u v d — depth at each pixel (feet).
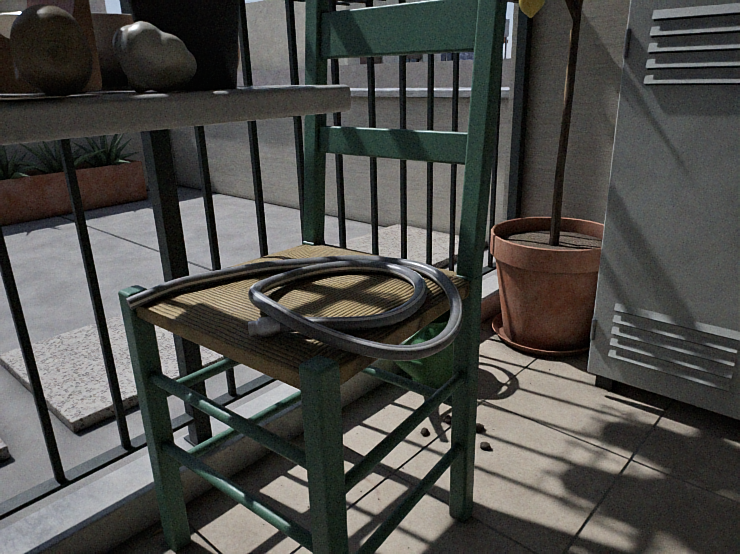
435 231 8.560
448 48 2.560
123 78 1.635
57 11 0.974
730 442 3.771
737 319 3.549
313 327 1.984
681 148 3.502
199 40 1.282
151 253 8.234
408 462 3.670
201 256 8.029
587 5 5.026
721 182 3.407
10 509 2.729
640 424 3.987
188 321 2.327
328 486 1.971
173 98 1.088
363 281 2.658
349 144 3.024
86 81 1.038
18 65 0.989
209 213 3.231
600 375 4.282
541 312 4.837
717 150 3.377
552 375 4.653
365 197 9.381
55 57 0.968
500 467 3.599
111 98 1.008
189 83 1.314
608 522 3.141
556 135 5.531
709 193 3.466
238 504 3.354
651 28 3.432
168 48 1.108
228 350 2.158
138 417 4.256
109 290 6.838
